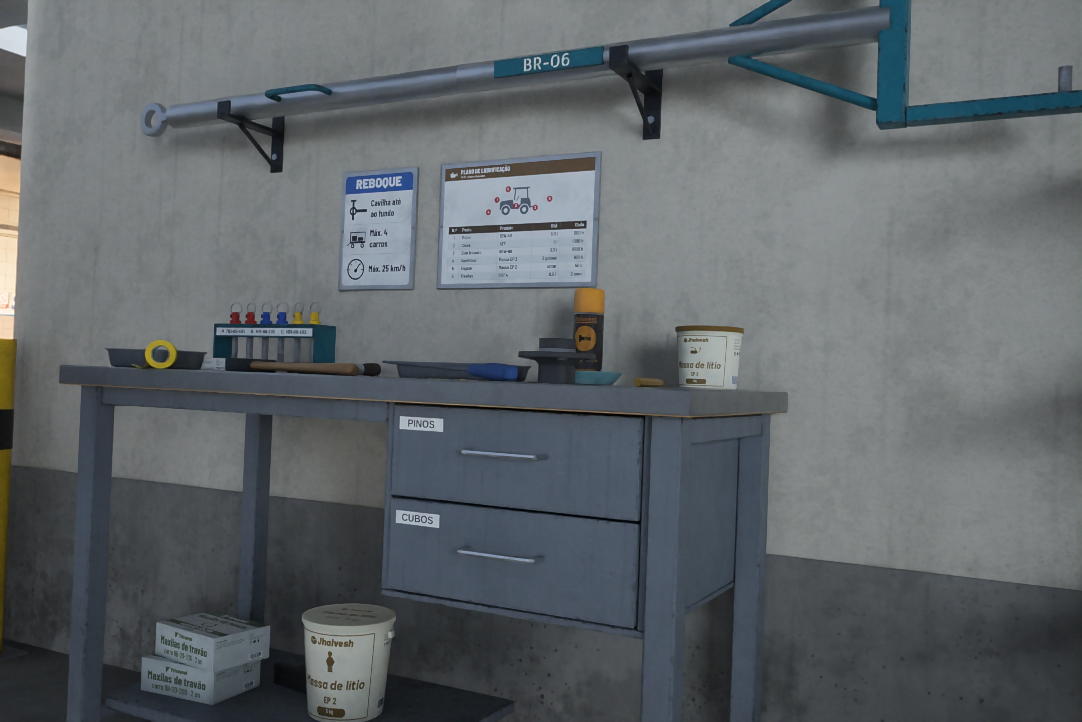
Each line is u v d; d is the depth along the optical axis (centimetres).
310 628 195.7
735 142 199.8
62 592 292.3
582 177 214.9
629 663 206.4
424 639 230.9
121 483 281.7
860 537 185.8
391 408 168.3
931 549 179.9
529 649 217.7
